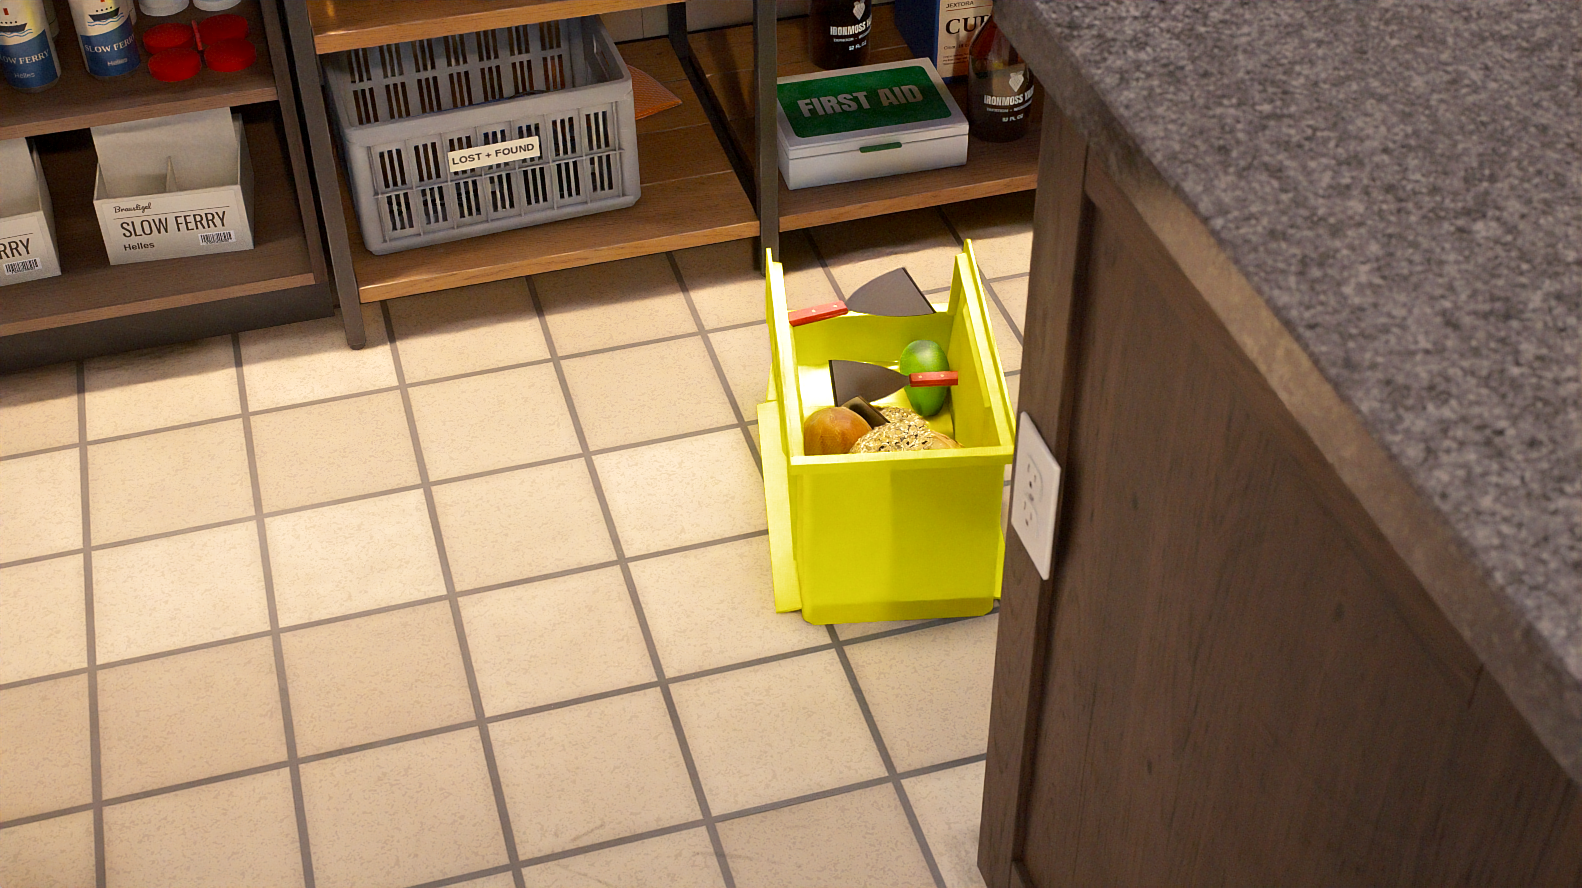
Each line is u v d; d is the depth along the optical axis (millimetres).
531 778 2134
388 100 3000
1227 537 1243
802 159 2780
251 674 2250
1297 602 1166
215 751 2165
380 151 2595
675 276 2824
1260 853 1286
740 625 2304
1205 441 1248
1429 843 1046
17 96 2453
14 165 2617
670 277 2823
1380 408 975
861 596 2279
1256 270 1063
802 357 2608
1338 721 1144
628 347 2701
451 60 2863
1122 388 1364
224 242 2662
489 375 2657
